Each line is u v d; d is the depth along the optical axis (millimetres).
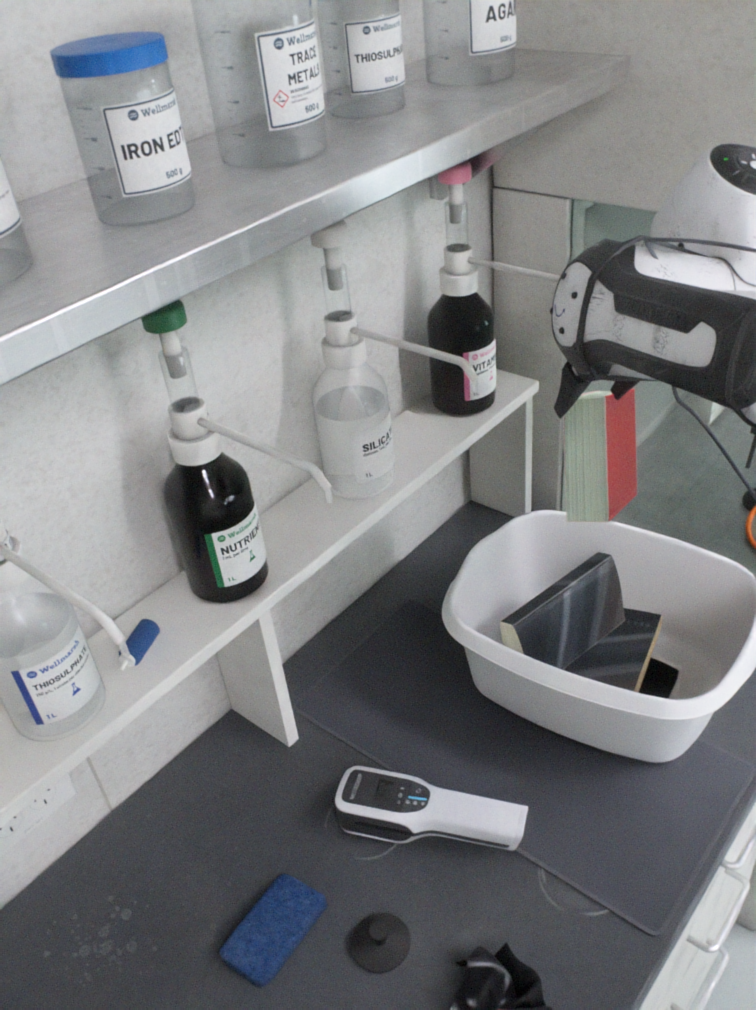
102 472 937
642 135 1117
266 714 1161
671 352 545
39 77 749
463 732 1160
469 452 1520
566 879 986
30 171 770
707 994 1370
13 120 744
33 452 865
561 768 1103
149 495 998
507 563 1277
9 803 819
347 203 736
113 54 611
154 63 632
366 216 1124
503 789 1086
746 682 1188
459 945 941
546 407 1448
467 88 949
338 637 1323
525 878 995
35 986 944
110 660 956
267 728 1184
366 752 1148
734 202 643
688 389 533
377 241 1156
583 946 929
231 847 1059
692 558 1196
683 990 1426
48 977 951
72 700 854
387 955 931
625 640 1198
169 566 1058
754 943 1790
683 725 1022
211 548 956
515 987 895
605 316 617
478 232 1326
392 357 1263
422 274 1253
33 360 562
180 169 679
